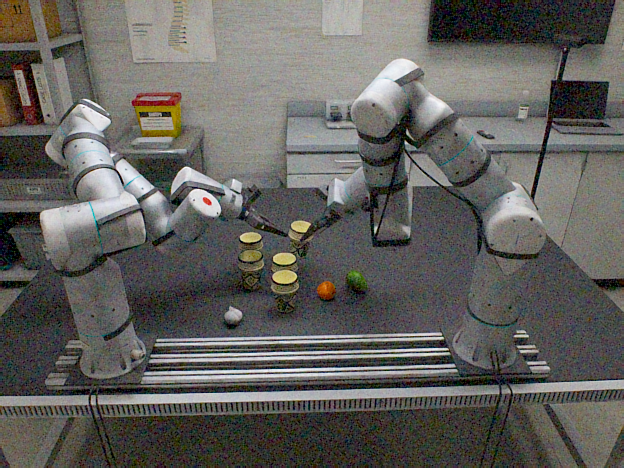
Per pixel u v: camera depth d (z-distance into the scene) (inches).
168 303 58.73
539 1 97.37
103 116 50.85
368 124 40.41
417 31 102.52
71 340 50.77
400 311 57.43
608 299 59.52
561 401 47.19
